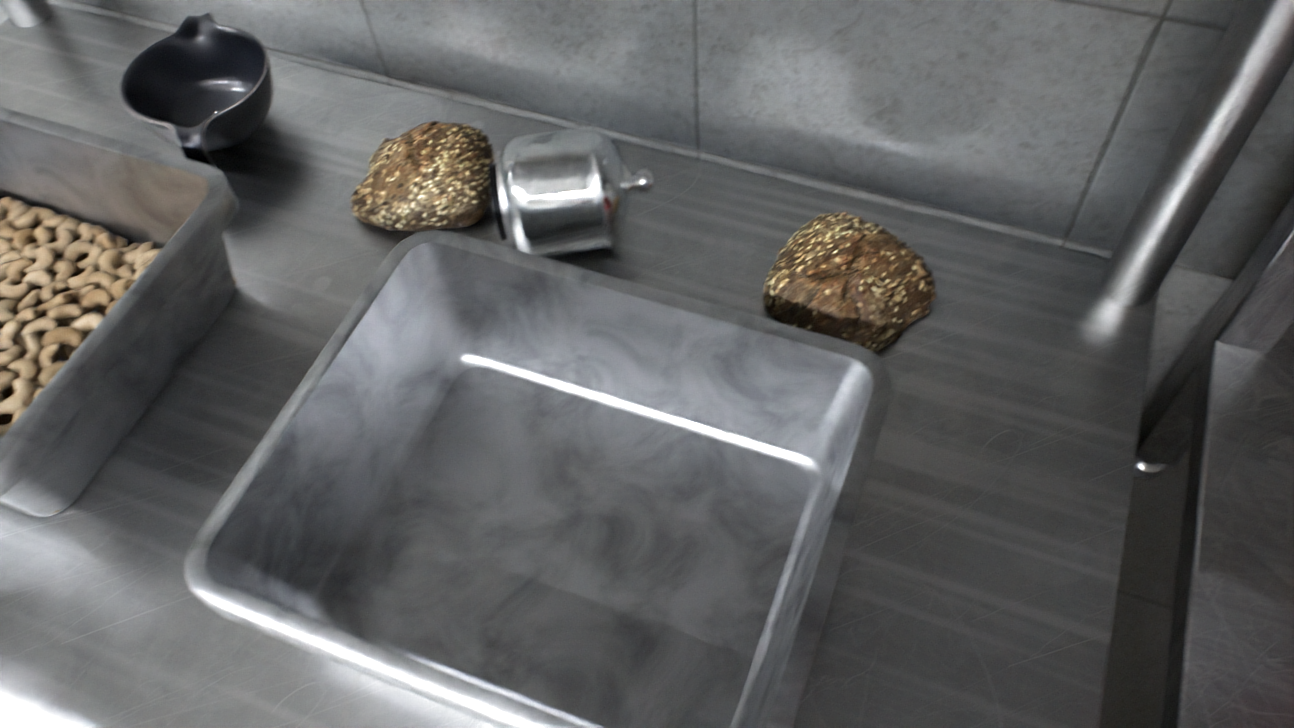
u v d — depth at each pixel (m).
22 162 0.735
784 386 0.600
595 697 0.560
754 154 0.808
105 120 0.851
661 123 0.818
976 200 0.760
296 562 0.578
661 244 0.747
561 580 0.600
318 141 0.825
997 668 0.561
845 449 0.568
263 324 0.720
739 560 0.602
